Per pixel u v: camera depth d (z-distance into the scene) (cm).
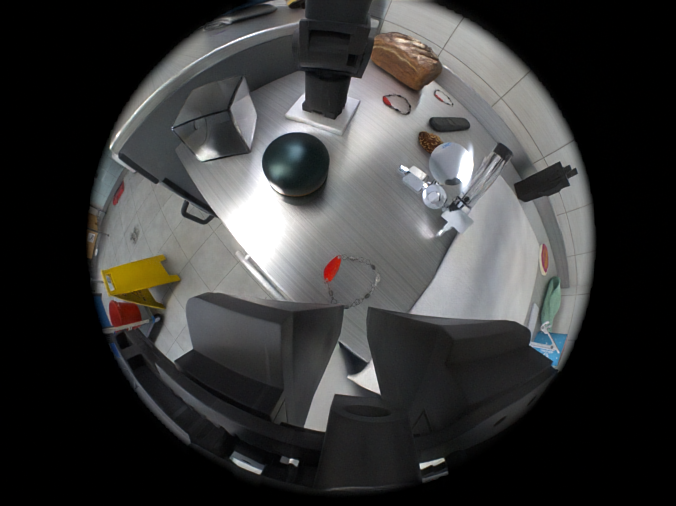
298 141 12.9
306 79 15.1
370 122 22.4
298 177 12.7
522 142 24.4
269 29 12.3
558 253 27.8
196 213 96.7
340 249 18.5
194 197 30.7
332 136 20.8
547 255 27.1
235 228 16.9
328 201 19.2
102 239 64.3
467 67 21.1
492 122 27.1
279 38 15.2
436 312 18.7
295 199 15.5
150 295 71.6
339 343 56.3
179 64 8.8
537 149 21.4
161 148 15.8
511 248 23.6
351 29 7.0
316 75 14.4
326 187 19.4
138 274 56.7
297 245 17.8
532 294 24.3
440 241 20.9
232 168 17.9
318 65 11.5
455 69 23.9
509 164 29.7
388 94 24.8
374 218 19.8
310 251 17.9
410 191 21.3
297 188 13.3
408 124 23.9
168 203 92.8
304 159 12.7
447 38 17.0
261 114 19.8
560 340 13.6
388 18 19.7
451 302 19.3
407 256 19.7
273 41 15.2
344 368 37.0
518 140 24.6
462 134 26.7
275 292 24.6
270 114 20.0
